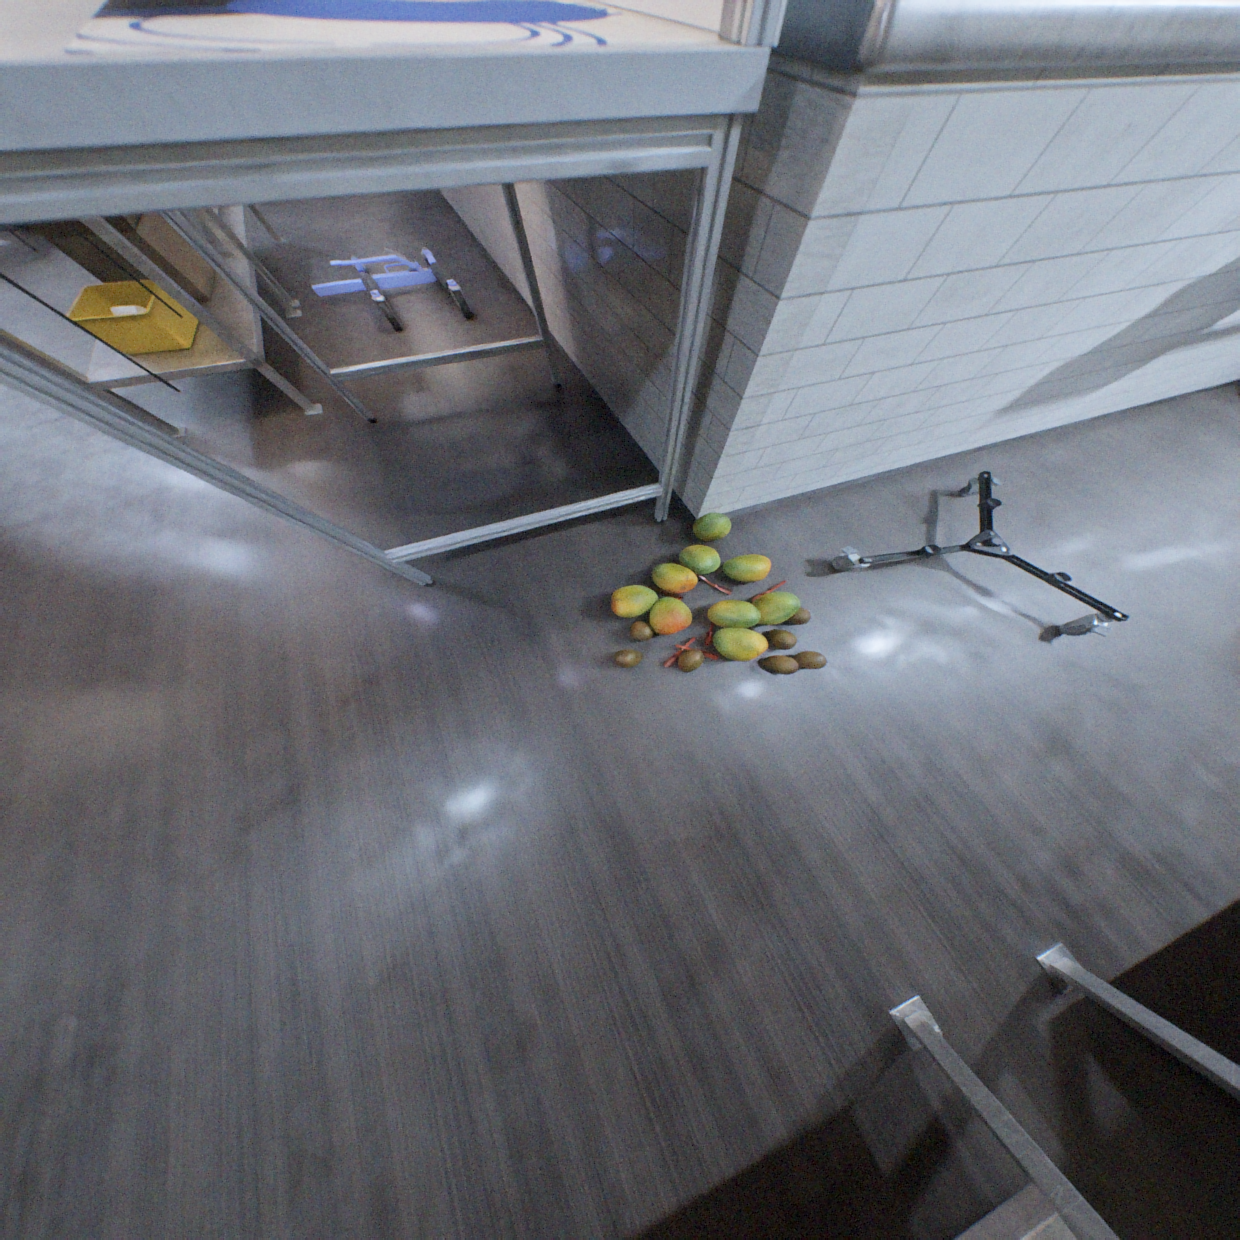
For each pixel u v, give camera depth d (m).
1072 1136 0.572
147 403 1.348
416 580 0.949
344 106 0.252
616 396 1.177
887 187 0.375
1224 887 0.729
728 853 0.736
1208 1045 0.623
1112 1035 0.626
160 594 0.980
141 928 0.661
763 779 0.801
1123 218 0.511
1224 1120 0.583
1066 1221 0.392
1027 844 0.756
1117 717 0.884
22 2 0.309
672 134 0.324
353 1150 0.549
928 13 0.266
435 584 1.014
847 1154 0.558
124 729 0.819
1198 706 0.902
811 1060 0.604
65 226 1.048
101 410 0.376
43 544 1.046
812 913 0.694
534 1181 0.539
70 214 0.260
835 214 0.384
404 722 0.840
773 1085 0.590
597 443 1.304
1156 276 0.661
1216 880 0.734
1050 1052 0.615
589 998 0.632
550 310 1.376
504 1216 0.524
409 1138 0.555
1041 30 0.294
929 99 0.318
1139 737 0.863
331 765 0.794
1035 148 0.385
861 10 0.269
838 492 1.218
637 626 0.892
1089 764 0.832
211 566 1.025
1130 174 0.450
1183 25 0.321
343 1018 0.614
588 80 0.276
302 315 1.664
